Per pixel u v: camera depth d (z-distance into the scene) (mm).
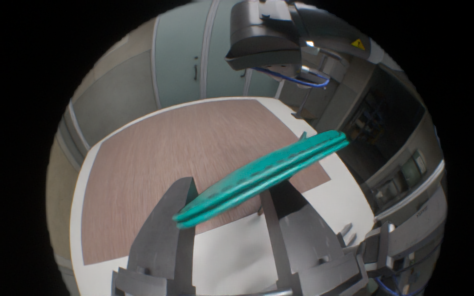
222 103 564
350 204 394
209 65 457
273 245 76
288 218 67
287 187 84
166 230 59
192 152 369
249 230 293
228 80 609
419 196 460
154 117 448
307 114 1425
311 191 380
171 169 329
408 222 72
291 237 60
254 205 322
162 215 65
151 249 50
